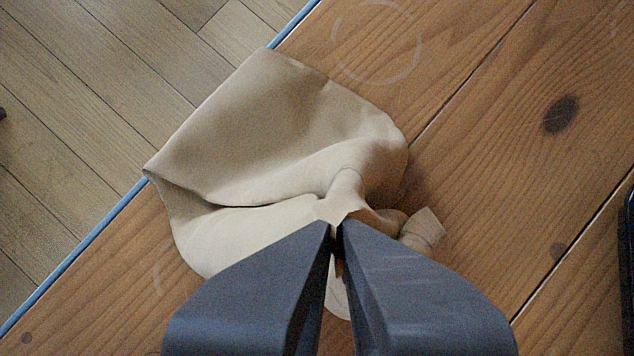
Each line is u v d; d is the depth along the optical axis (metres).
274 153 0.331
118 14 1.477
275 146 0.333
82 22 1.473
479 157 0.341
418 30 0.356
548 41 0.355
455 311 0.073
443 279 0.086
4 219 1.380
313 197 0.178
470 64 0.352
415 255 0.100
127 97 1.436
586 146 0.342
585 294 0.326
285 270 0.093
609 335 0.322
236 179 0.324
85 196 1.390
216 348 0.069
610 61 0.352
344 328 0.323
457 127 0.344
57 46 1.461
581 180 0.338
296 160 0.325
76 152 1.410
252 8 1.480
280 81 0.335
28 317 0.324
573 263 0.330
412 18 0.357
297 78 0.338
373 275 0.090
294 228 0.167
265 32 1.468
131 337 0.322
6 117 1.427
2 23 1.473
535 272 0.329
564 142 0.343
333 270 0.142
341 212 0.137
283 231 0.173
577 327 0.323
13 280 1.353
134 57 1.455
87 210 1.383
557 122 0.345
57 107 1.431
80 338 0.322
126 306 0.325
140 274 0.328
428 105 0.347
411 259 0.098
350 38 0.355
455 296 0.079
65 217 1.380
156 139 1.416
